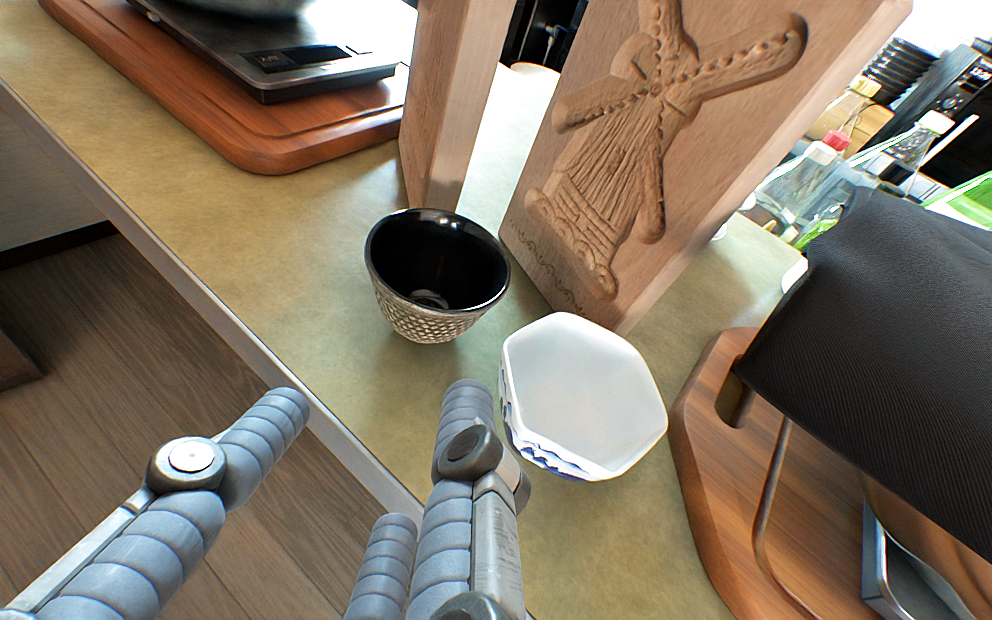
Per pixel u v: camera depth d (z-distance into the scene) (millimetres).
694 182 204
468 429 100
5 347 942
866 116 1457
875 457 133
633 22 212
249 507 1028
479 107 251
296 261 275
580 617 192
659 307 353
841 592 215
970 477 126
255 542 988
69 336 1158
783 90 167
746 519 226
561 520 218
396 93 417
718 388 283
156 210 269
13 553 863
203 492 93
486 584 65
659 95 216
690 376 302
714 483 235
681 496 246
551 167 282
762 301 405
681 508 241
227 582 929
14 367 985
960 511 123
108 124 305
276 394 130
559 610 192
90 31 339
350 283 276
